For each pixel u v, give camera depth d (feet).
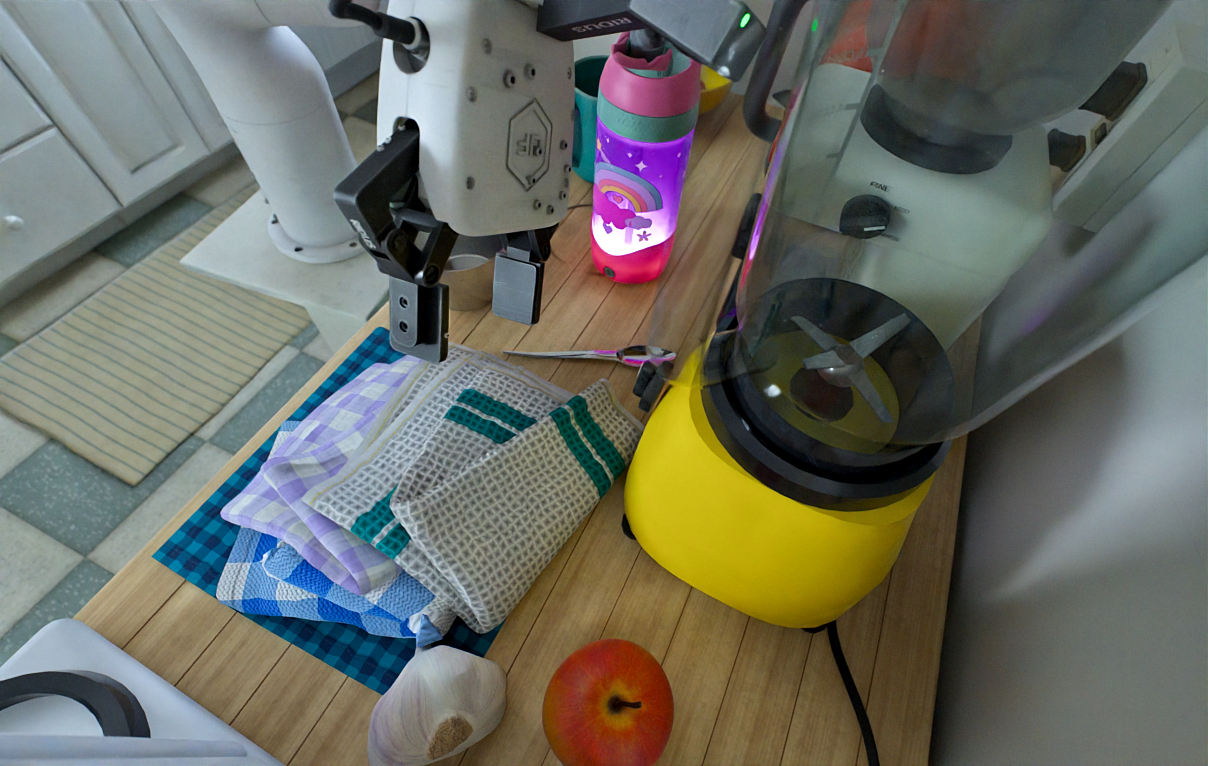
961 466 1.429
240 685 1.028
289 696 1.025
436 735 0.886
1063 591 1.011
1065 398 1.257
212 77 1.511
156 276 5.203
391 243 0.771
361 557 1.005
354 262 2.025
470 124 0.762
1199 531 0.803
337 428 1.216
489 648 1.099
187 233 5.529
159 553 1.138
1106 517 0.987
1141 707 0.775
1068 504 1.097
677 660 1.117
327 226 1.948
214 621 1.081
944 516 1.346
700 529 0.989
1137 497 0.938
